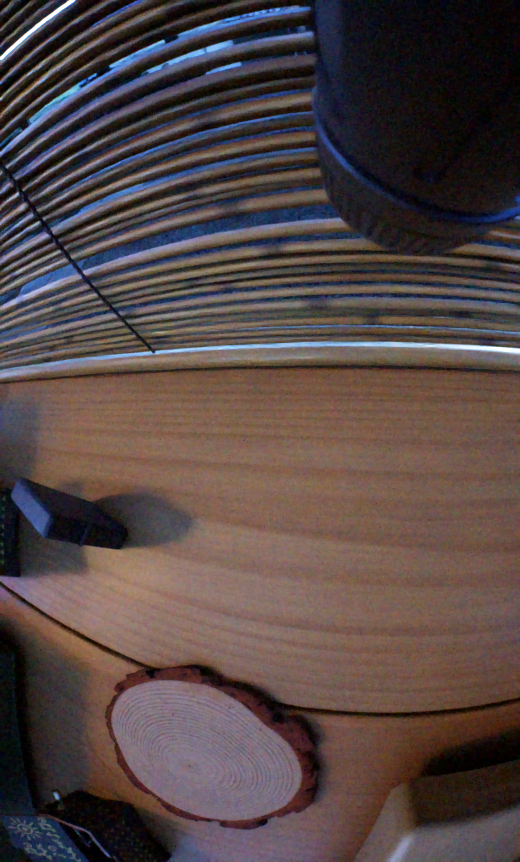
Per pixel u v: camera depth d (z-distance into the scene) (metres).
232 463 0.162
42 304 0.148
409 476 0.136
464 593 0.107
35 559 0.167
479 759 0.060
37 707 0.118
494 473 0.124
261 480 0.154
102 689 0.121
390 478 0.139
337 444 0.152
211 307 0.146
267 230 0.102
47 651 0.137
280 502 0.148
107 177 0.082
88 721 0.111
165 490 0.165
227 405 0.177
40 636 0.142
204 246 0.110
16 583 0.163
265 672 0.114
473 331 0.128
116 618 0.140
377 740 0.084
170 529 0.155
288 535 0.140
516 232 0.076
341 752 0.085
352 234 1.276
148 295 0.142
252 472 0.157
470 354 0.137
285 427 0.163
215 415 0.176
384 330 0.141
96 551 0.160
